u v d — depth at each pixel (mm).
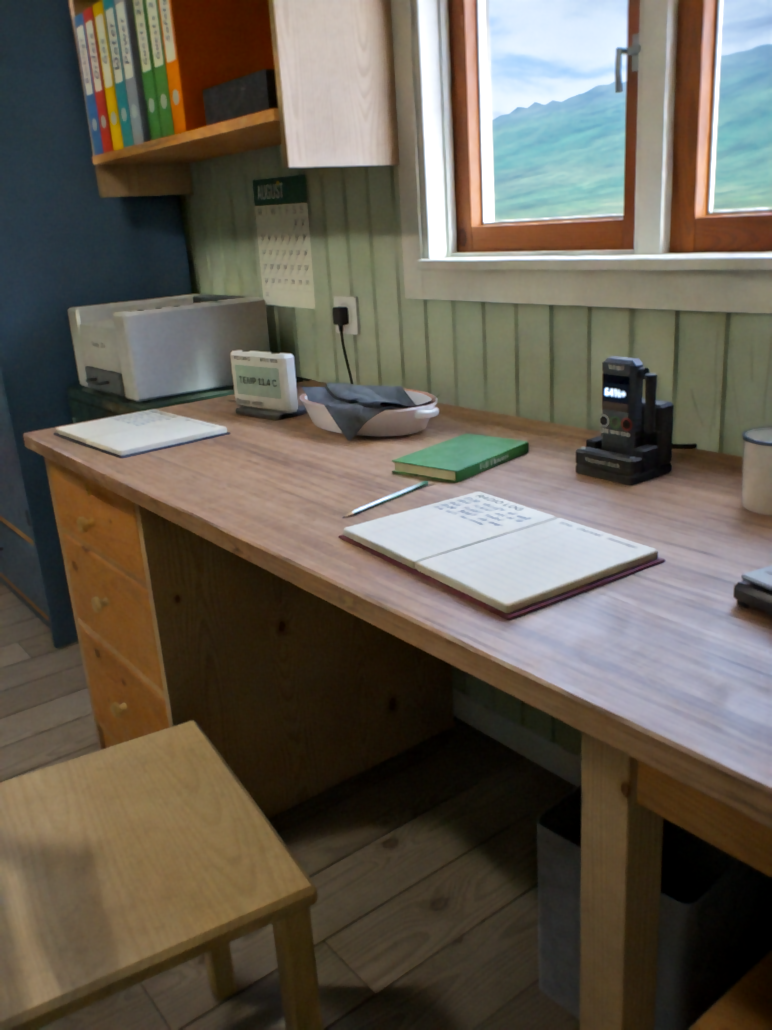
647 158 1380
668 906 1078
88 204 2331
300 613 1684
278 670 1681
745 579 810
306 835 1689
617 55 1350
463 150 1714
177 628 1529
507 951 1393
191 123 1864
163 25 1831
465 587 876
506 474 1282
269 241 2203
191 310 2038
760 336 1253
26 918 895
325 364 2145
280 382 1724
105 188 2310
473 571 908
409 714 1922
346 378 2089
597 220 1509
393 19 1670
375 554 1002
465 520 1060
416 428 1544
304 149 1620
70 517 1757
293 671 1703
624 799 729
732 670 711
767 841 638
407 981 1351
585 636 783
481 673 774
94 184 2329
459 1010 1296
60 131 2252
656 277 1354
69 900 916
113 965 830
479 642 785
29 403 2346
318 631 1720
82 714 2172
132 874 947
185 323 2035
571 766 1776
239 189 2266
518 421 1599
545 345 1574
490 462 1312
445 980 1348
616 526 1046
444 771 1855
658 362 1397
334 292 2044
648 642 765
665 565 924
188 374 2066
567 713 699
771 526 1013
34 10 2159
